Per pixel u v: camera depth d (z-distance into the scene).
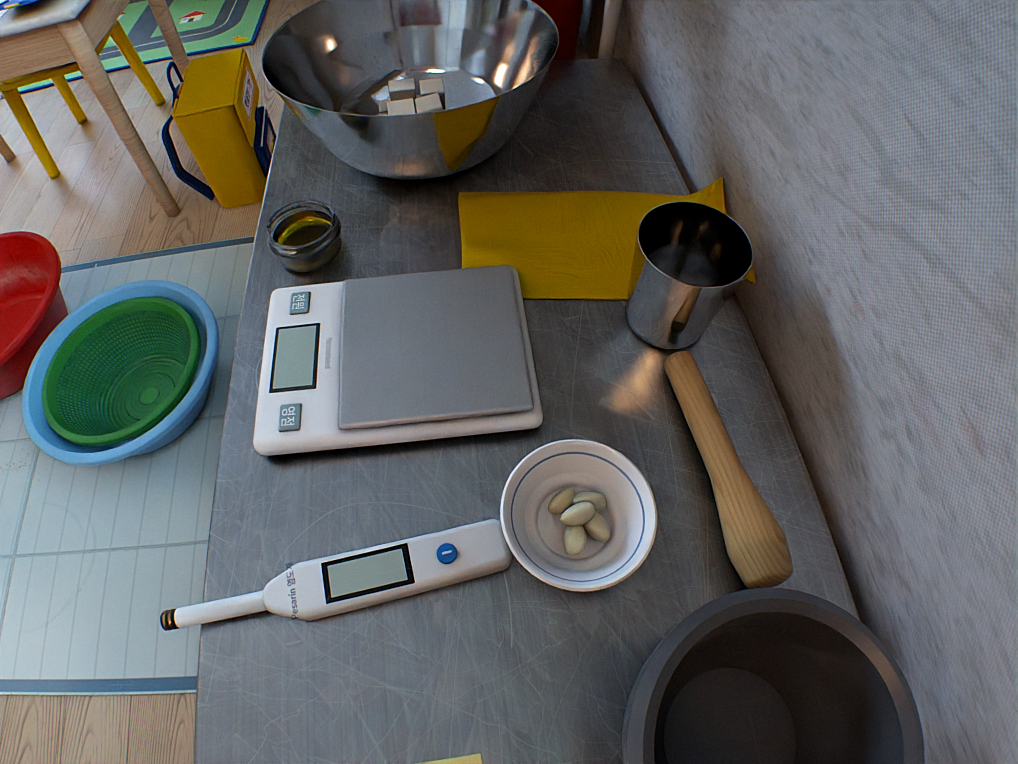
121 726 0.664
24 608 0.735
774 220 0.420
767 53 0.390
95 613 0.740
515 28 0.544
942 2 0.225
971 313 0.246
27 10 0.760
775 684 0.294
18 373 0.888
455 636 0.331
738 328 0.454
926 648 0.287
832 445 0.377
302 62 0.524
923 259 0.274
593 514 0.349
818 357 0.385
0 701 0.664
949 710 0.266
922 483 0.291
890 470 0.318
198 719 0.300
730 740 0.281
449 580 0.333
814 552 0.357
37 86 1.536
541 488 0.372
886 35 0.268
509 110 0.455
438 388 0.388
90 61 0.840
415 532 0.365
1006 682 0.228
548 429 0.405
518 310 0.432
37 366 0.828
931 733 0.278
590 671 0.321
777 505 0.375
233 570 0.348
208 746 0.292
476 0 0.553
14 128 1.418
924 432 0.287
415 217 0.517
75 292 1.062
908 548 0.304
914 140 0.266
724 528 0.348
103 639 0.721
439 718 0.307
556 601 0.343
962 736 0.254
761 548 0.323
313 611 0.319
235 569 0.349
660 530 0.366
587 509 0.345
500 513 0.341
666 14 0.557
